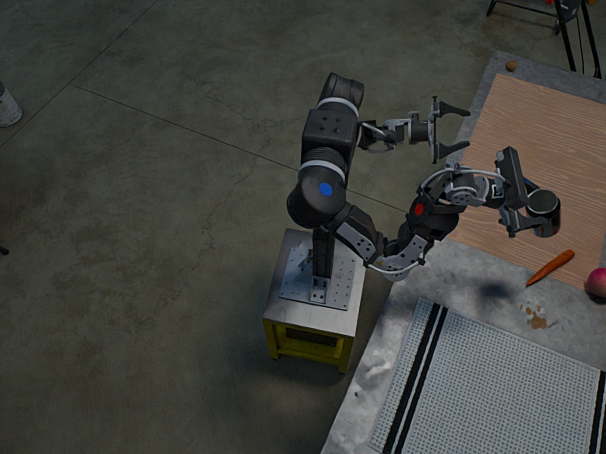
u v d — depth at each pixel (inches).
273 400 76.20
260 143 104.47
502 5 129.45
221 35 123.88
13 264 89.41
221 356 79.98
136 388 77.37
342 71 116.32
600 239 52.04
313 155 40.43
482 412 42.74
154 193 97.68
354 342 81.03
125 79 115.50
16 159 102.70
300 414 75.06
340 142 40.10
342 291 65.21
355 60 118.37
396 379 44.32
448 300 48.51
